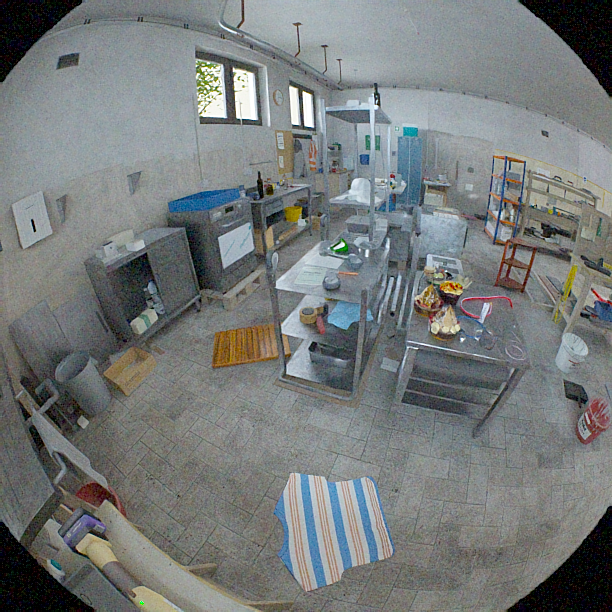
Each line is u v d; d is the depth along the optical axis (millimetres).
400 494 1001
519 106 3570
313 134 5086
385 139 5683
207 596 231
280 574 707
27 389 1099
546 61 1085
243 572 707
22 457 322
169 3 1037
